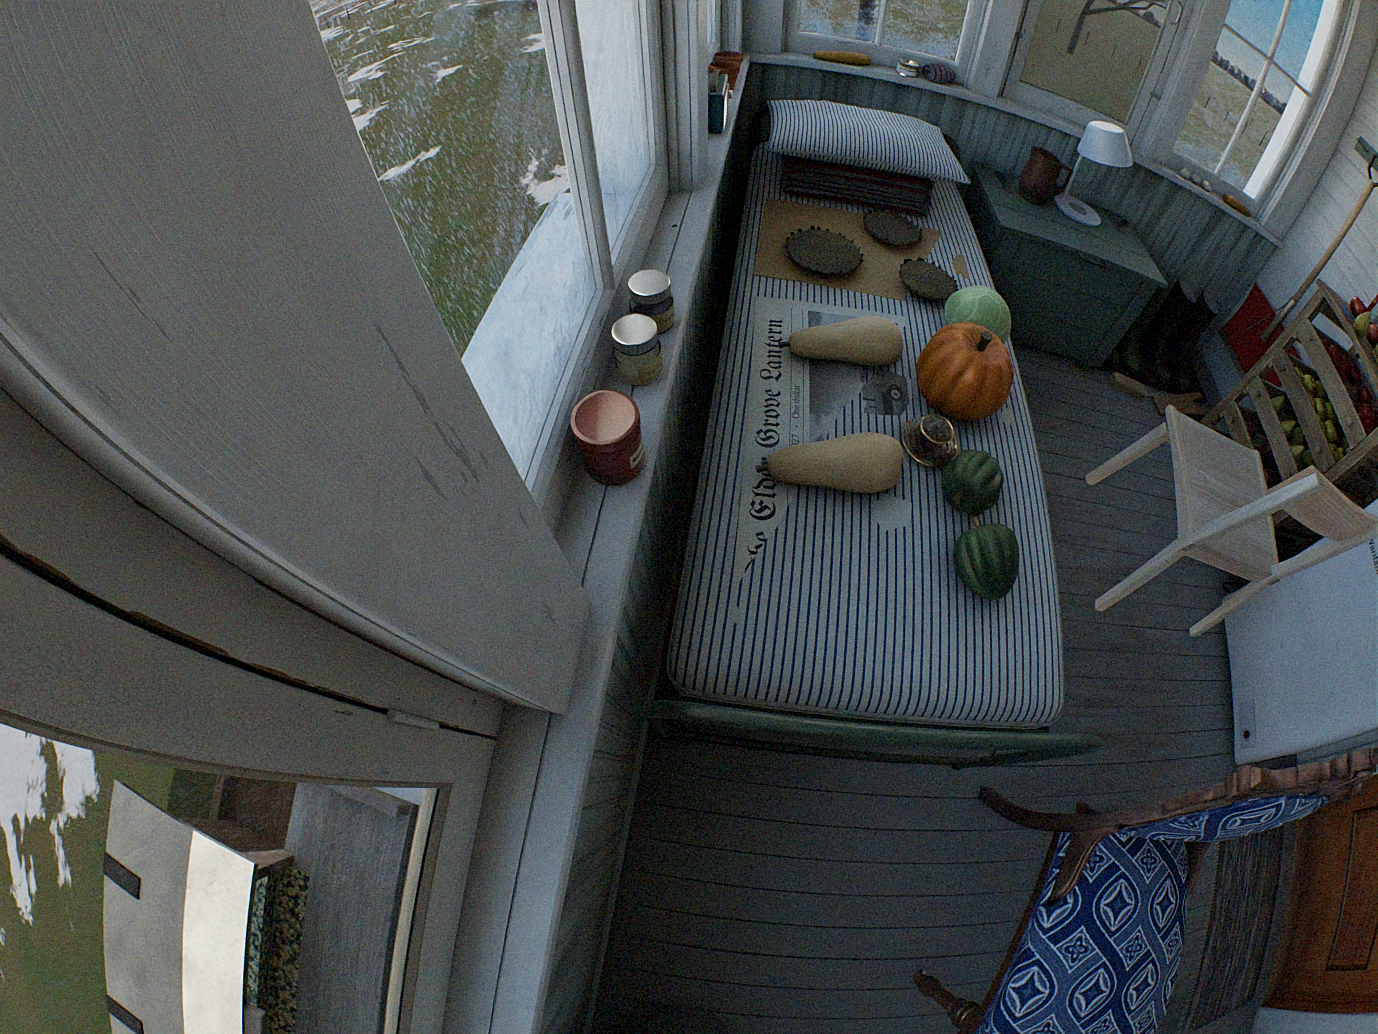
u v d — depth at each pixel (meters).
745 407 1.009
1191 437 1.041
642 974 0.951
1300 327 0.848
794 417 0.995
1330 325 0.901
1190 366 1.697
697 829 1.108
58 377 0.059
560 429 0.562
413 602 0.218
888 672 0.780
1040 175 1.254
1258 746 0.882
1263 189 0.994
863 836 1.078
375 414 0.175
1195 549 0.949
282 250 0.114
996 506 0.898
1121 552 1.353
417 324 0.190
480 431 0.261
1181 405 1.559
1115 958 0.511
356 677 0.266
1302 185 0.815
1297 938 0.561
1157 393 1.641
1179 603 1.259
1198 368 1.718
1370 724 0.465
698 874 1.060
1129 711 1.136
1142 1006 0.449
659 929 1.002
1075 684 1.191
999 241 1.346
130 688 0.120
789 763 1.168
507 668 0.338
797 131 1.179
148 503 0.124
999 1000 0.564
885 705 0.769
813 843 1.079
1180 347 1.635
